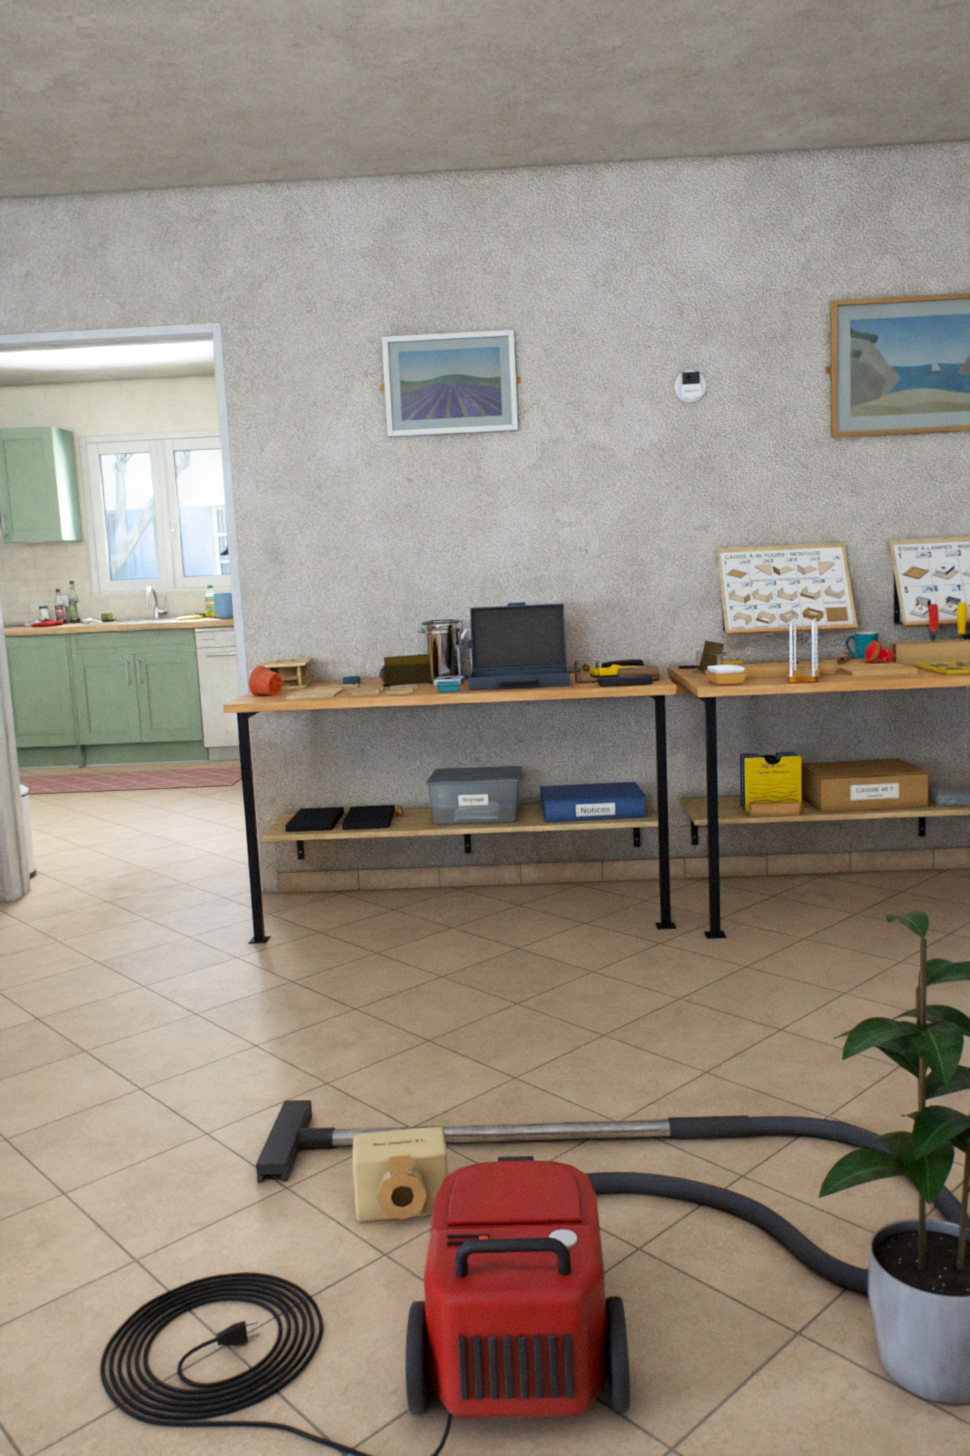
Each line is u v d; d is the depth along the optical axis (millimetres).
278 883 4151
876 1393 1556
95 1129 2412
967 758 4008
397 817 3948
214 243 3851
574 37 2864
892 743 4009
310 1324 1746
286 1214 2058
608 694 3416
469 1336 1477
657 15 2768
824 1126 2225
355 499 3953
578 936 3508
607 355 3859
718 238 3796
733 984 3058
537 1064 2626
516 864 4103
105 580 7588
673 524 3930
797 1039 2695
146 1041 2861
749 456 3890
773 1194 2049
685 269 3813
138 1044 2845
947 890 3799
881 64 3109
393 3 2649
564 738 4044
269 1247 1959
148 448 7461
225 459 3948
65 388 7421
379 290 3854
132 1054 2786
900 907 3644
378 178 3805
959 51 3050
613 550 3948
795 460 3887
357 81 3062
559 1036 2775
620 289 3829
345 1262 1907
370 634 4015
